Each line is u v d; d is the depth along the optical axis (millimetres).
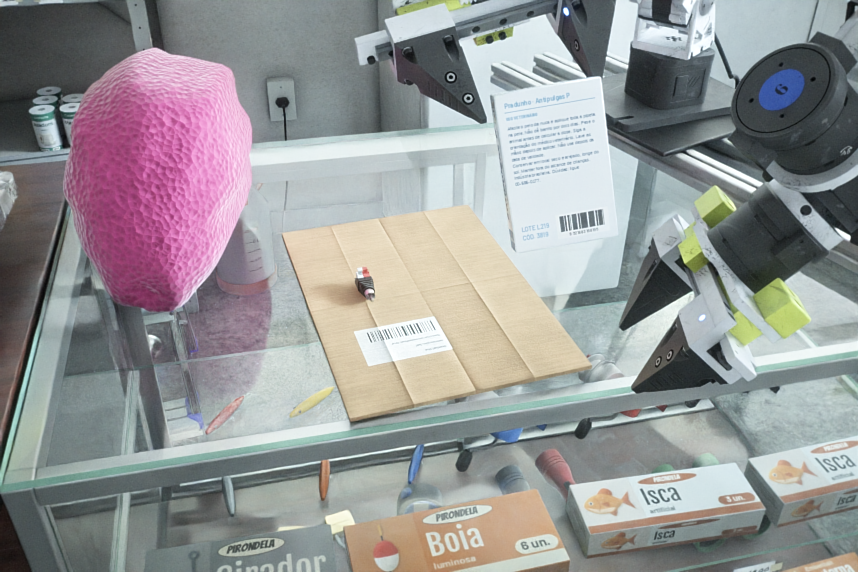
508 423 679
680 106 1069
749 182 932
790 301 503
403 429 656
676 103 1063
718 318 503
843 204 512
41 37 2205
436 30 544
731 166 1025
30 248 857
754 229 536
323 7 2333
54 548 639
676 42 1049
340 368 696
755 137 469
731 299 507
